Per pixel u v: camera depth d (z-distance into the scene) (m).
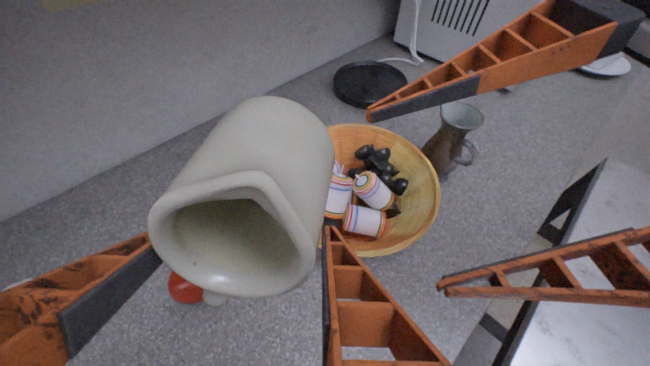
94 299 0.060
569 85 0.655
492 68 0.118
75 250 0.395
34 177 0.427
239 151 0.077
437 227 0.418
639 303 0.067
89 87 0.407
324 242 0.092
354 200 0.395
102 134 0.458
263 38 0.559
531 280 1.257
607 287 0.325
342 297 0.078
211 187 0.062
